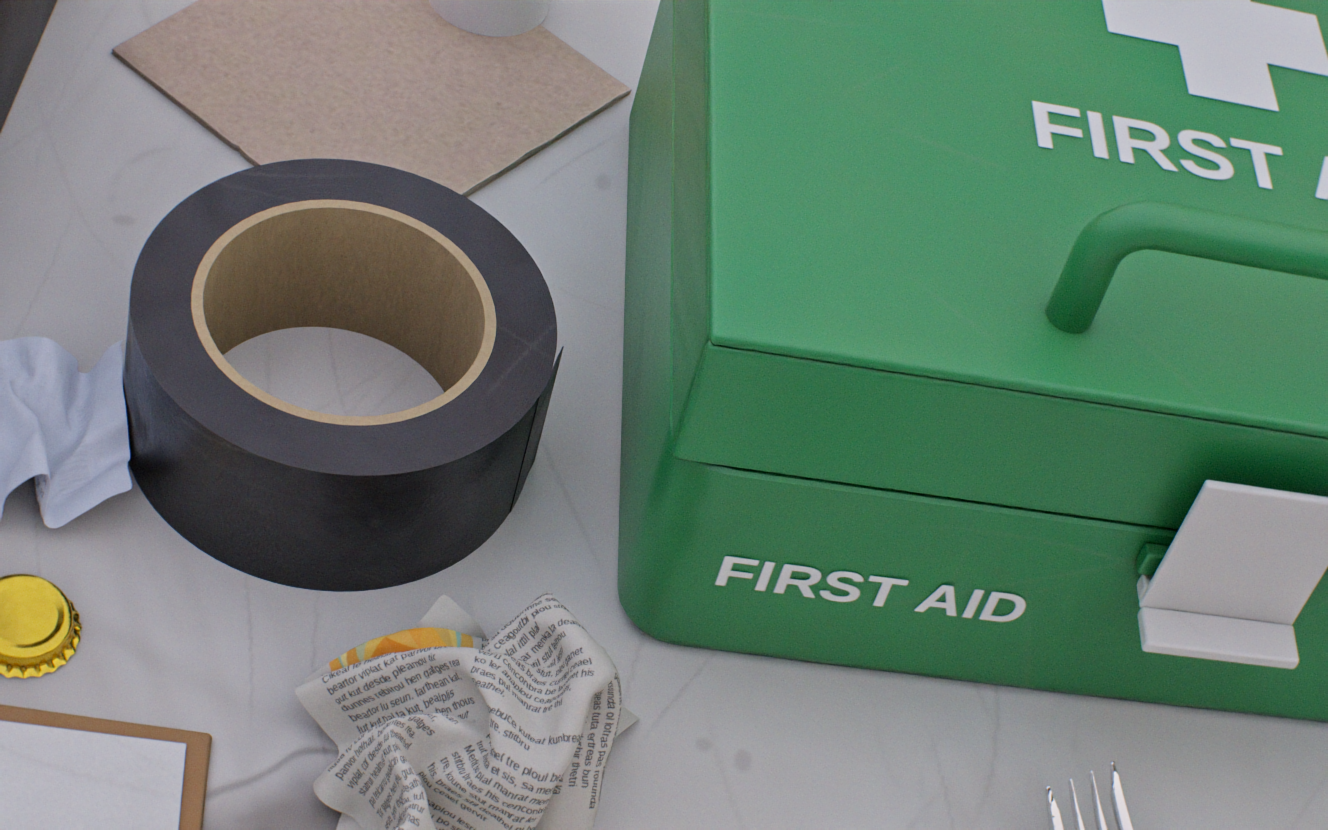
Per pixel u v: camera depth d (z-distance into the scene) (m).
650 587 0.670
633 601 0.678
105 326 0.720
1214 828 0.682
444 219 0.709
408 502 0.655
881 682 0.693
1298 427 0.619
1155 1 0.724
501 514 0.697
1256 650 0.652
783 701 0.682
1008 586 0.664
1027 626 0.676
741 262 0.614
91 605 0.655
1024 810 0.673
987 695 0.697
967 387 0.609
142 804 0.614
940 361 0.606
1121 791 0.662
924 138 0.660
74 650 0.643
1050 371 0.612
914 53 0.683
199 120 0.784
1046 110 0.678
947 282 0.625
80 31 0.802
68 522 0.671
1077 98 0.685
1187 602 0.654
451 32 0.834
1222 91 0.702
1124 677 0.693
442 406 0.662
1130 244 0.600
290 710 0.647
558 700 0.614
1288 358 0.633
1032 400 0.612
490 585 0.688
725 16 0.677
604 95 0.827
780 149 0.645
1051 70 0.691
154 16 0.813
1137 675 0.693
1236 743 0.704
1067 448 0.624
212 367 0.655
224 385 0.651
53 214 0.745
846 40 0.681
